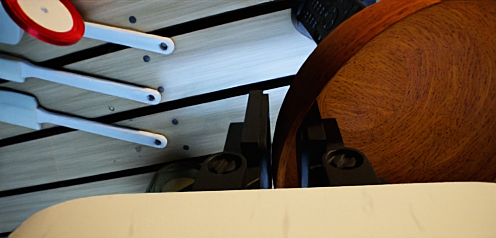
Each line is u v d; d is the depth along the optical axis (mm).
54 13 315
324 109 160
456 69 154
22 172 465
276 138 113
